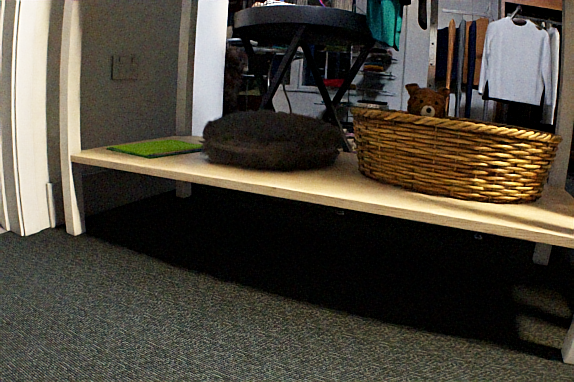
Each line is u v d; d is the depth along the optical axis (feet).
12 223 3.150
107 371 1.662
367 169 2.681
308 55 6.587
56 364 1.631
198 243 3.340
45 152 3.236
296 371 1.827
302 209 4.499
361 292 2.660
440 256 3.332
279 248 3.353
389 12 4.329
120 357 1.783
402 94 17.314
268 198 4.868
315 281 2.795
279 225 3.925
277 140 2.715
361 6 17.792
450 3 15.166
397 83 16.965
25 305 2.073
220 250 3.229
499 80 8.365
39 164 3.195
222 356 1.901
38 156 3.171
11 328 1.821
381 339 2.116
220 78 5.459
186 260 2.990
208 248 3.251
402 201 2.158
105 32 3.582
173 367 1.771
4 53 2.755
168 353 1.873
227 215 4.131
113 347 1.851
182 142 3.786
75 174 3.165
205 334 2.075
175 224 3.758
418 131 2.256
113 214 3.910
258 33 5.738
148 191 4.583
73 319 2.033
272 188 2.325
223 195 4.885
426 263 3.177
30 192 3.108
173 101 4.783
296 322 2.263
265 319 2.275
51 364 1.622
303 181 2.492
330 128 2.983
